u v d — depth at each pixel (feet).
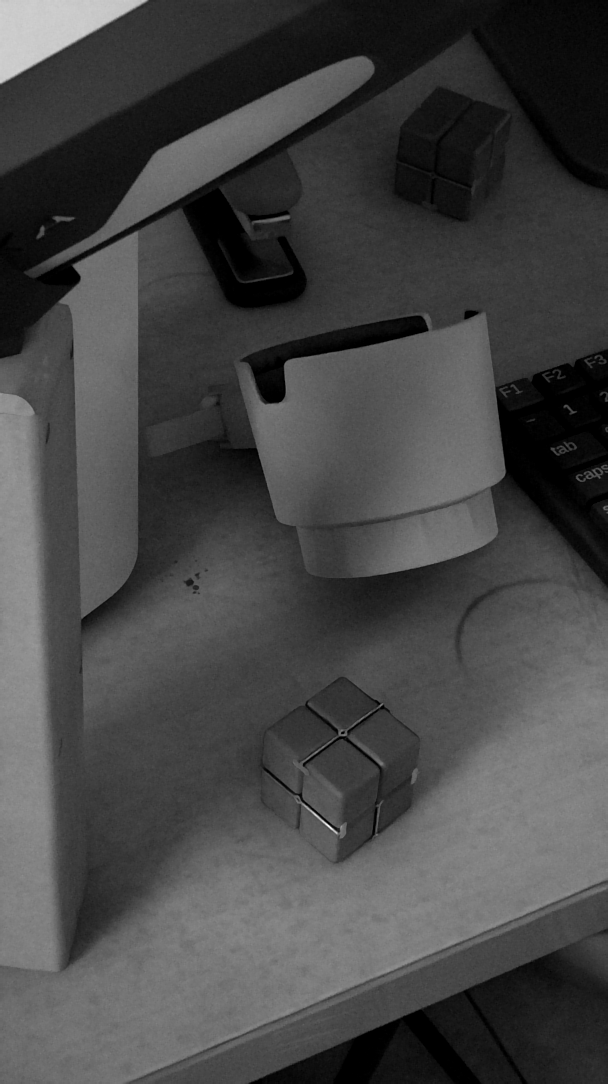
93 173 0.964
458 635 2.818
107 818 2.584
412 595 2.861
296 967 2.460
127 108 0.930
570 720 2.733
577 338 3.237
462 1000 5.332
